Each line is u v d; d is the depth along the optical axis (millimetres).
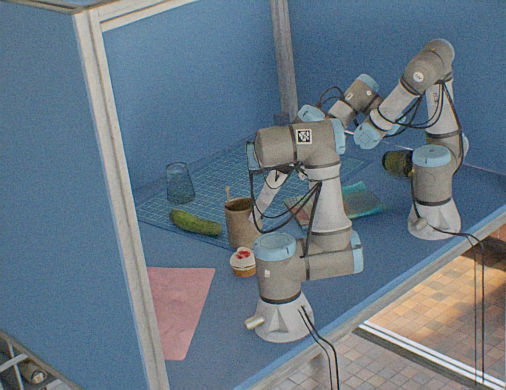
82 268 1644
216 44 2752
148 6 1432
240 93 2870
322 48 2819
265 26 2871
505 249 3833
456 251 2251
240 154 2813
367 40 2668
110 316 1633
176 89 2691
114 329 1642
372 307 2076
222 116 2843
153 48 2596
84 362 1806
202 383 1820
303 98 2972
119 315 1604
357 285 2075
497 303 3533
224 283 2151
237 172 2697
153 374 1634
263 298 1909
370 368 3267
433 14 2455
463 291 3635
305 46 2872
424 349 2964
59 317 1814
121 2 1390
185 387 1814
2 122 1661
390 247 2209
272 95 2969
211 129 2825
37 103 1527
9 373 2796
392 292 2120
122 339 1633
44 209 1669
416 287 3702
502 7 2288
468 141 2533
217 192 2591
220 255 2272
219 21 2738
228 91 2834
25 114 1577
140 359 1609
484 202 2356
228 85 2827
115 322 1627
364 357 3329
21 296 1926
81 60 1368
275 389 3225
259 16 2843
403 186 2493
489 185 2438
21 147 1641
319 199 1859
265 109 2963
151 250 2337
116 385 1732
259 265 1872
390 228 2293
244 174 2678
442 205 2199
